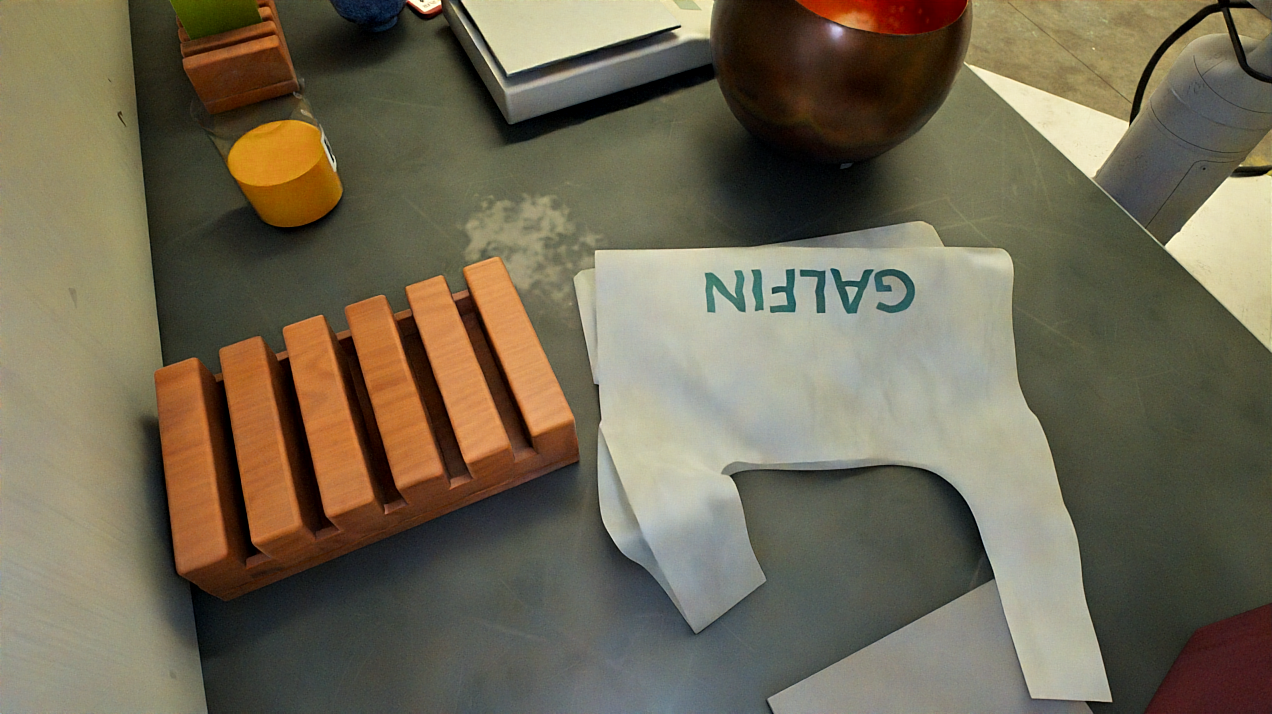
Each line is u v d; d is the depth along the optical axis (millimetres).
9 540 254
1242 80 519
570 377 457
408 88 606
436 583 386
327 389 390
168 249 509
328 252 509
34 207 359
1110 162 659
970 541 403
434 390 436
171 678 327
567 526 405
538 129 580
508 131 579
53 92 431
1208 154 578
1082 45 2160
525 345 407
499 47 557
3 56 380
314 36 645
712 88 611
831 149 492
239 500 384
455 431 379
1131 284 504
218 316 478
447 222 525
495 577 389
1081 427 442
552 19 578
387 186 544
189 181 545
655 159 563
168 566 365
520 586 386
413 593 383
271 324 475
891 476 423
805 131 480
